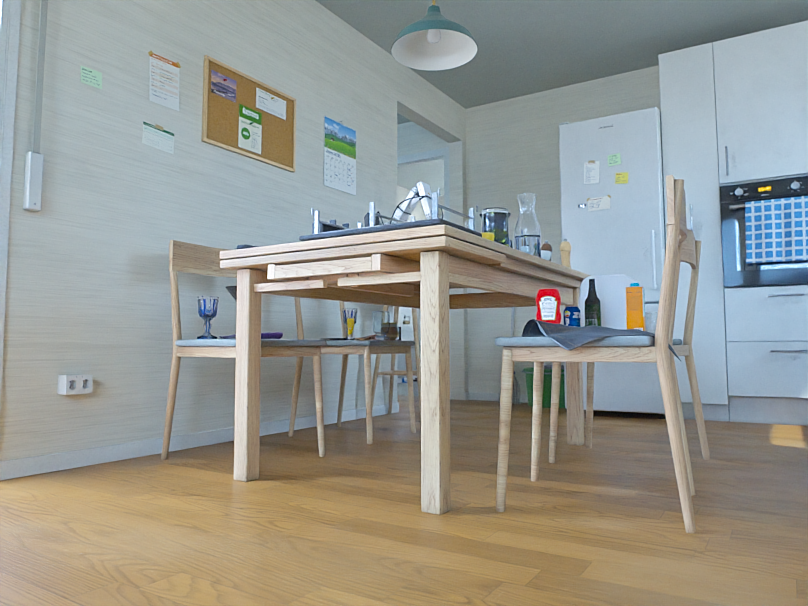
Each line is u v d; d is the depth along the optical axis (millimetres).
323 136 3458
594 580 1129
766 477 1985
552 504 1671
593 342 1517
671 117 3628
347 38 3691
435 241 1584
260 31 3065
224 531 1433
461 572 1174
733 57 3466
